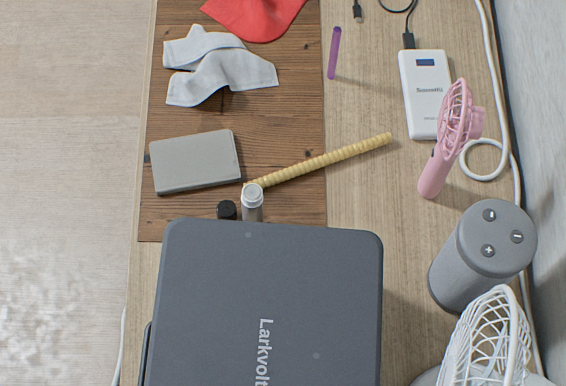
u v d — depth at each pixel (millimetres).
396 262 866
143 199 890
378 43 971
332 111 935
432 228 881
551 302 815
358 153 902
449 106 717
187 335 690
